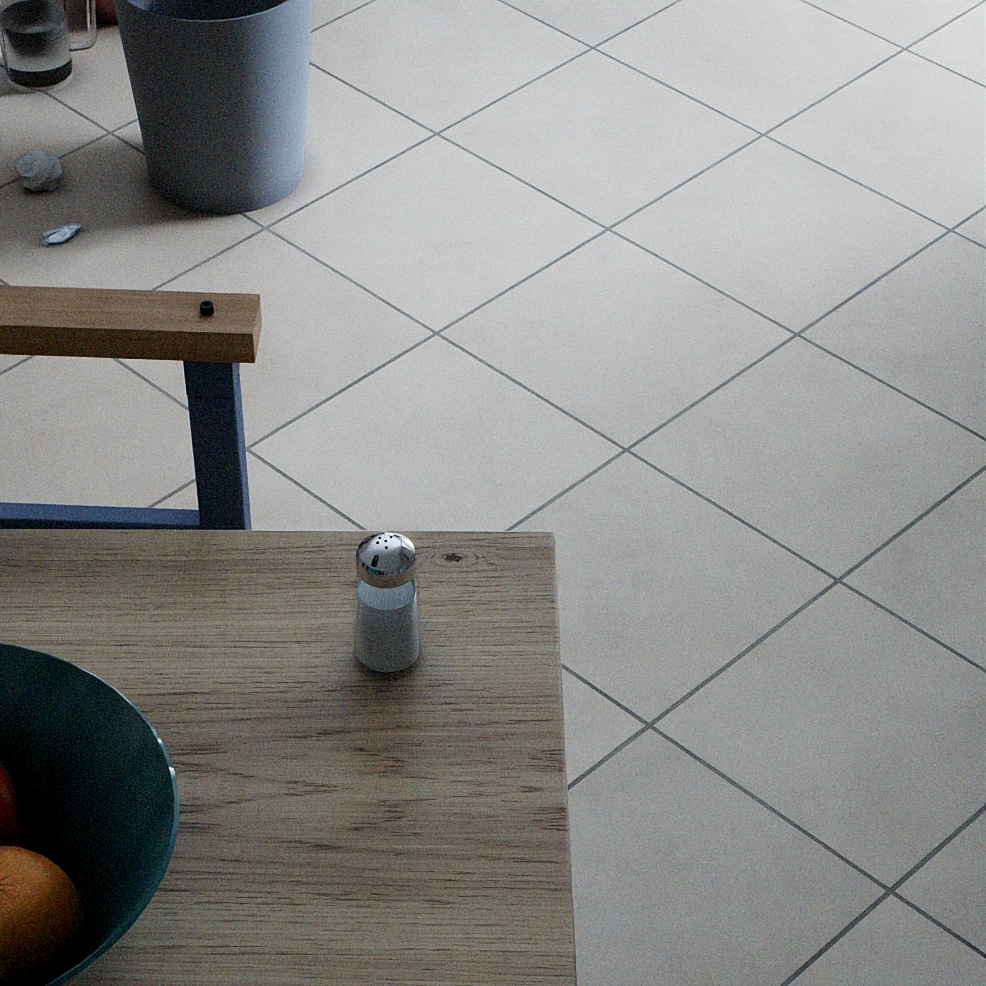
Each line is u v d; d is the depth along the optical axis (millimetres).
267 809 1219
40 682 1149
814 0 3225
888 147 2980
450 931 1164
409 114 3030
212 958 1153
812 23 3184
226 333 1343
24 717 1157
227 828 1210
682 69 3105
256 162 2826
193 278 2789
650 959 2099
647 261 2814
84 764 1146
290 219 2871
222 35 2665
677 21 3187
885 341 2709
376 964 1150
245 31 2670
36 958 1072
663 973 2088
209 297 1365
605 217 2875
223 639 1304
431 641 1303
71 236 2842
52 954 1078
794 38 3158
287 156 2856
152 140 2833
